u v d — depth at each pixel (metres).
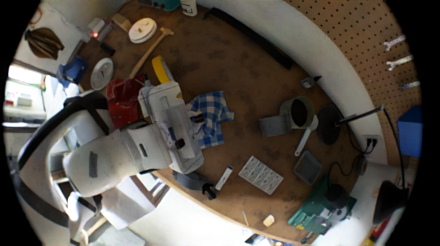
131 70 0.415
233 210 0.398
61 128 0.101
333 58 0.264
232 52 0.417
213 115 0.351
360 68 0.180
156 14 0.396
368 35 0.088
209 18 0.423
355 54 0.168
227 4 0.359
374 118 0.233
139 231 1.253
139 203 0.432
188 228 1.264
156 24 0.423
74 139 1.290
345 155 0.405
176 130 0.209
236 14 0.389
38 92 1.113
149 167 0.182
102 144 0.150
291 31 0.309
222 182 0.386
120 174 0.160
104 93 0.412
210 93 0.392
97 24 0.331
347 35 0.150
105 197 0.361
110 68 0.412
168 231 1.259
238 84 0.413
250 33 0.391
